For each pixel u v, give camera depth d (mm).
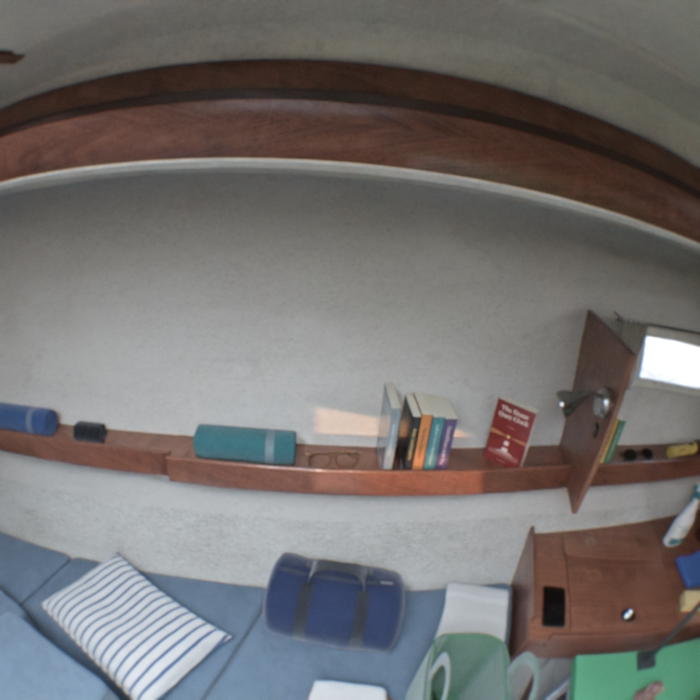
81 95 388
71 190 968
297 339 1054
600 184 426
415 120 408
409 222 1031
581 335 1070
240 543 1146
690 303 1021
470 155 424
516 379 1077
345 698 690
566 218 1033
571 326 1066
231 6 310
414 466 943
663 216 436
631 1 172
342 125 414
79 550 1114
